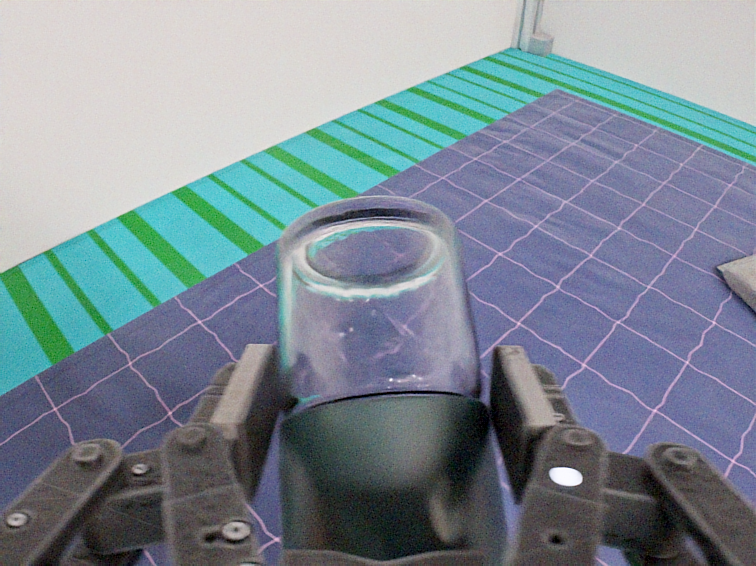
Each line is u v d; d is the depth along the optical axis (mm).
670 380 357
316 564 77
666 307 408
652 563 95
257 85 532
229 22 474
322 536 117
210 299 411
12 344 375
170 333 385
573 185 533
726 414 336
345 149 581
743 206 513
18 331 385
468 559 77
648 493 93
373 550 112
